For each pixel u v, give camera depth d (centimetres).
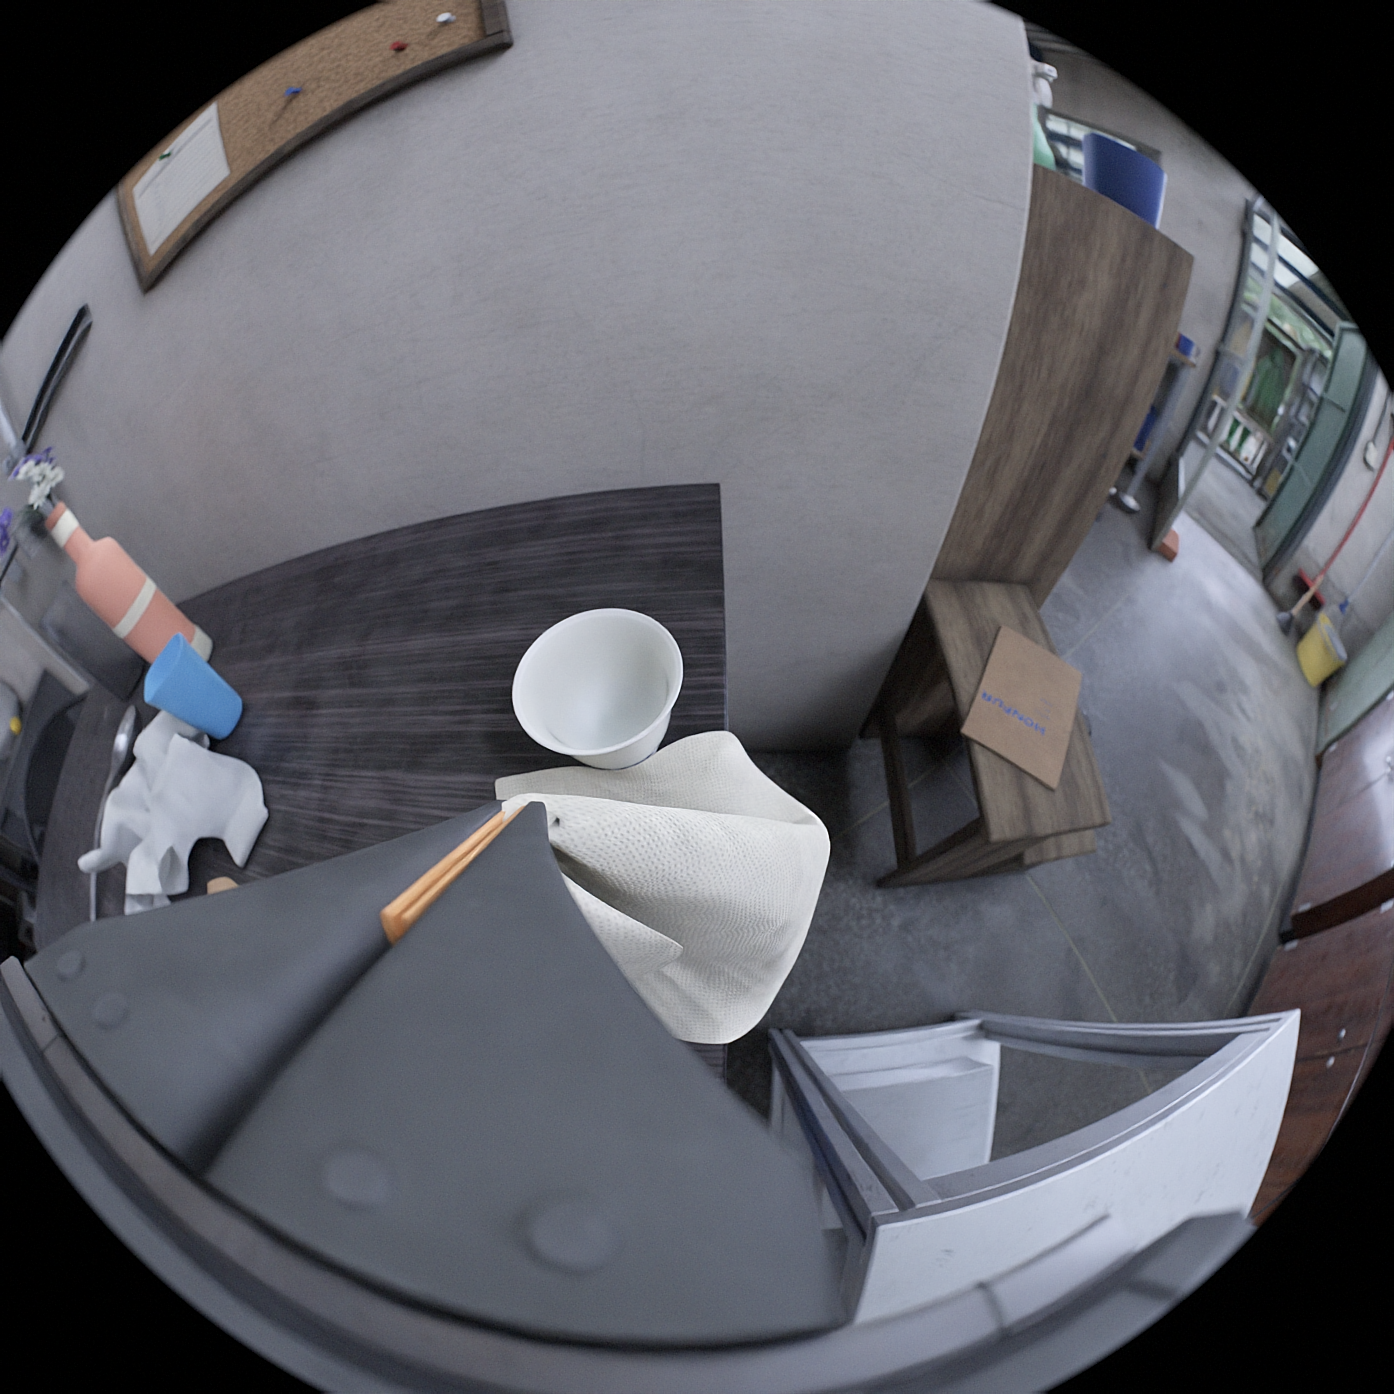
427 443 39.7
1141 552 128.3
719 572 33.7
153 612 28.7
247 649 37.3
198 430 29.3
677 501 38.6
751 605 62.4
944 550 58.7
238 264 14.8
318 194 12.7
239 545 47.3
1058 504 47.7
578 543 37.0
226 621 41.2
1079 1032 34.9
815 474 43.8
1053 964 71.3
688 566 34.3
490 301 27.4
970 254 20.6
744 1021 20.0
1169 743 89.9
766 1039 74.2
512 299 27.6
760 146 15.9
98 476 25.7
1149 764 88.5
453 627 33.8
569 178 18.3
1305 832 59.1
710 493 38.8
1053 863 82.3
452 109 10.0
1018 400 36.7
